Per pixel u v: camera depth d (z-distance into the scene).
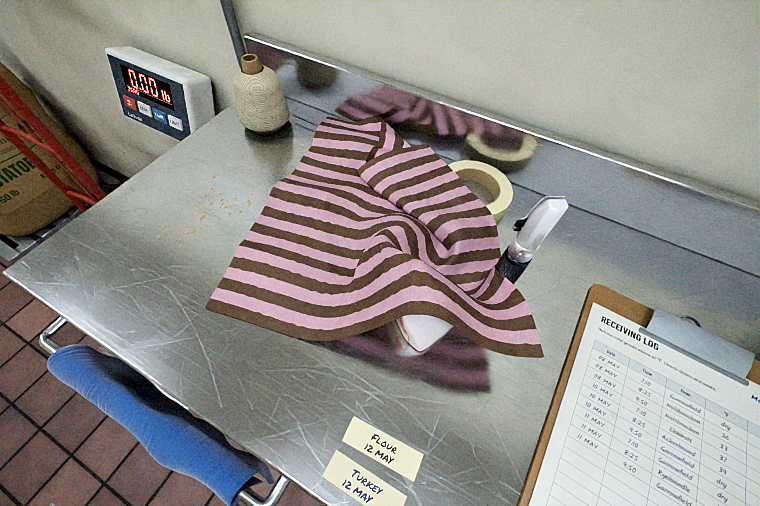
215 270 0.432
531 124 0.475
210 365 0.368
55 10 0.849
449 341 0.391
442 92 0.506
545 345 0.391
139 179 0.514
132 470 1.059
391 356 0.379
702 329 0.386
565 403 0.352
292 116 0.610
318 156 0.552
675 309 0.422
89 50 0.909
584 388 0.361
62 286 0.413
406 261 0.341
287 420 0.341
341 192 0.494
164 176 0.519
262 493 1.037
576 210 0.507
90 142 1.445
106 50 0.750
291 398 0.352
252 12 0.567
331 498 0.307
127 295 0.410
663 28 0.341
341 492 0.310
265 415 0.342
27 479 1.038
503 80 0.451
